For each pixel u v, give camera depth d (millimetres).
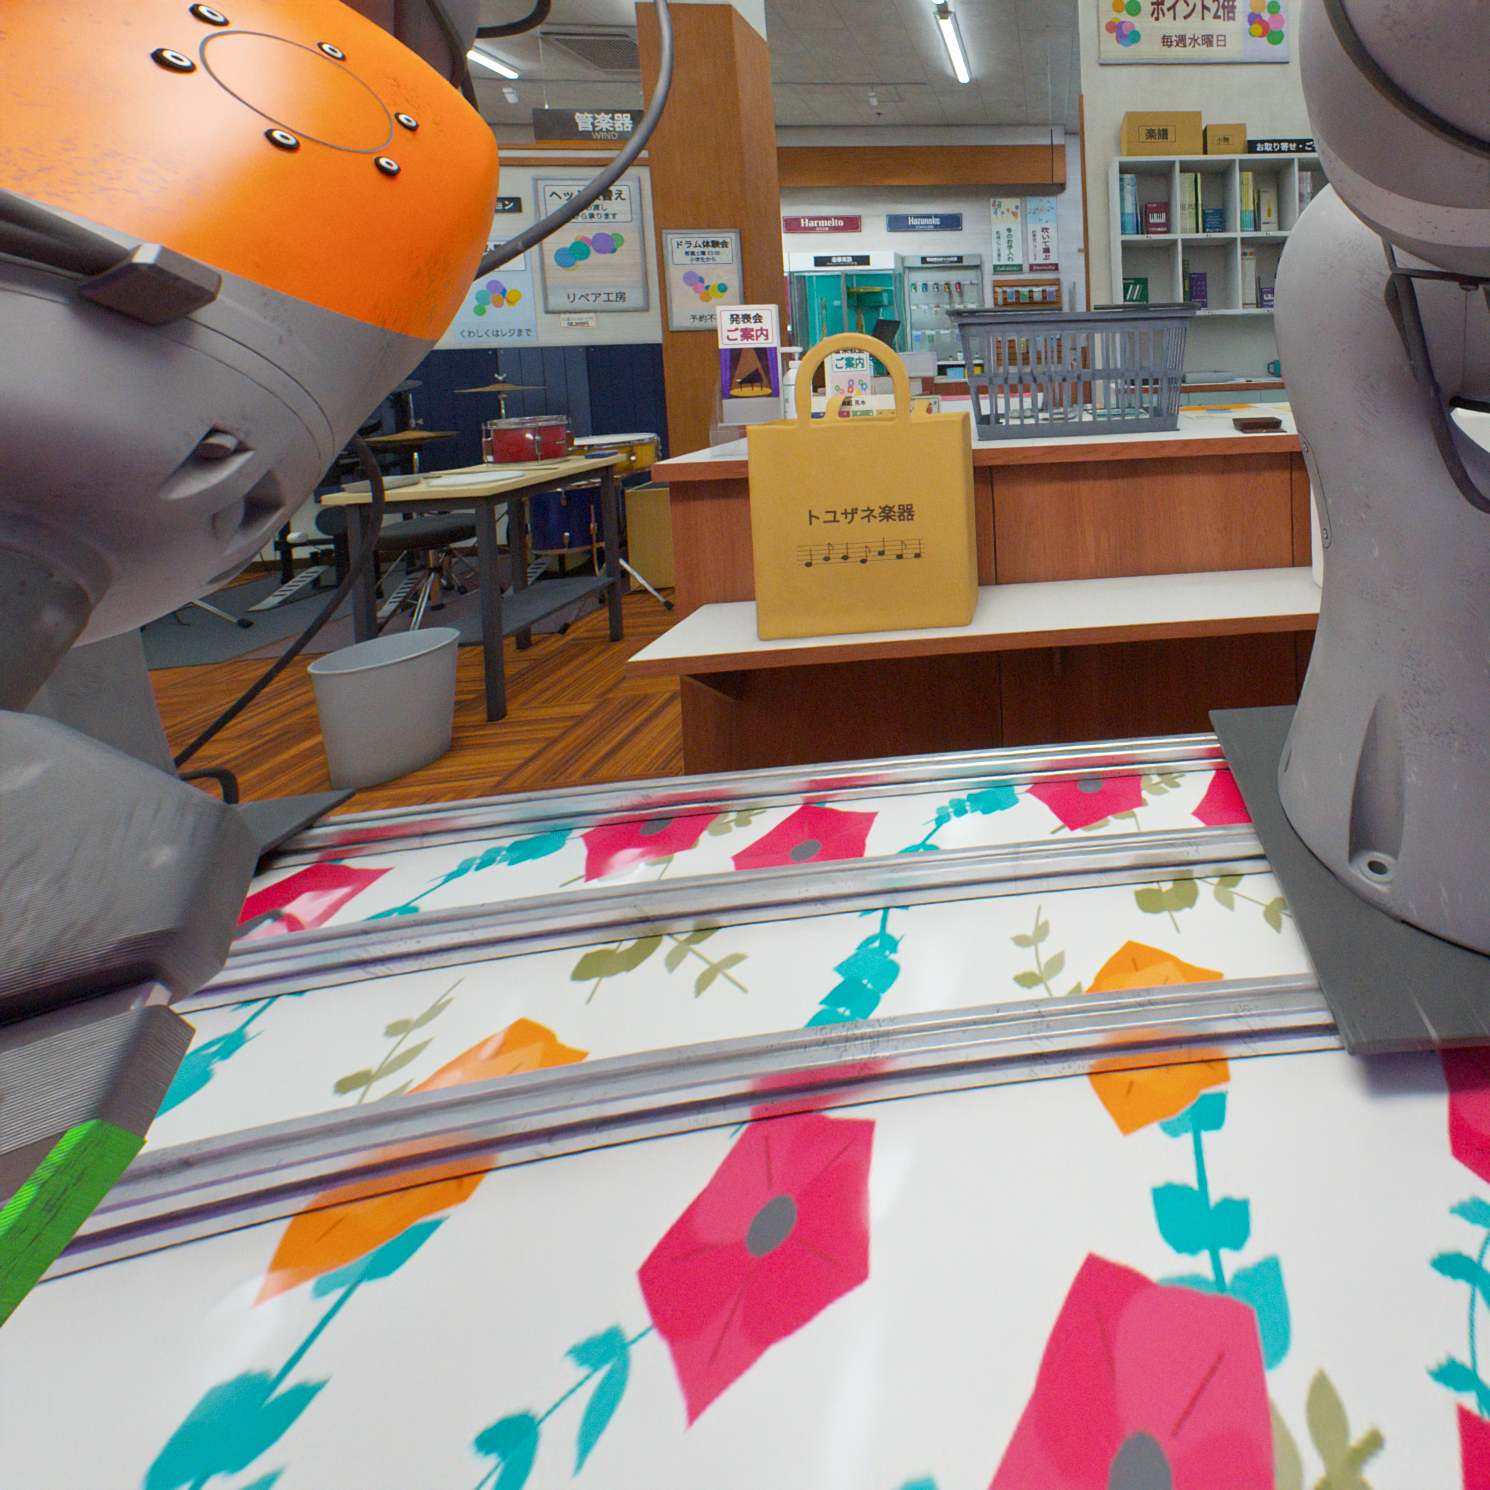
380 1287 292
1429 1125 318
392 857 521
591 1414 254
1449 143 210
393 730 1910
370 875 505
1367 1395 247
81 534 157
